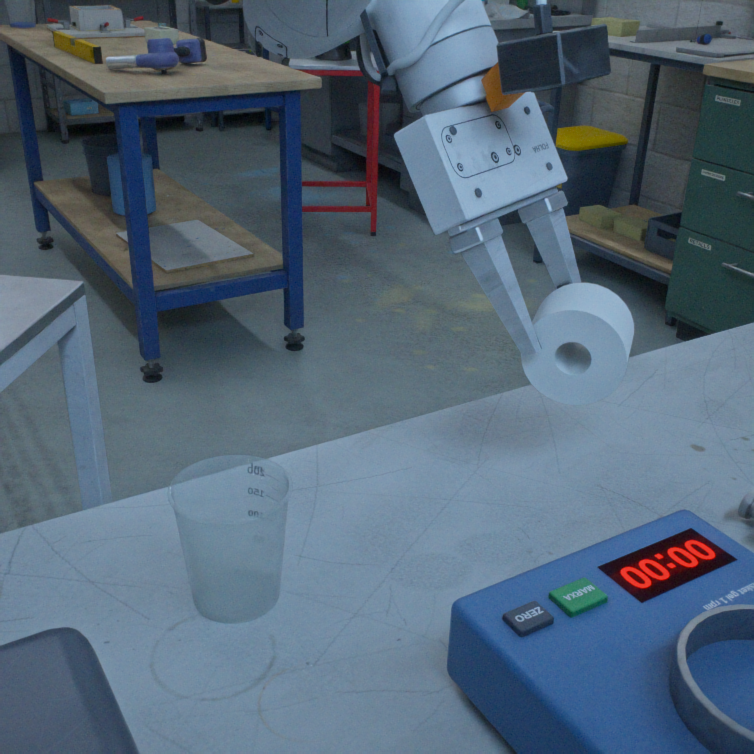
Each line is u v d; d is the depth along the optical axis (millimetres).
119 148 2462
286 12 588
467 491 684
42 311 977
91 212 3319
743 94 2650
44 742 261
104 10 3256
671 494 688
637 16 3813
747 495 649
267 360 2918
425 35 604
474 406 803
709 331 2962
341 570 599
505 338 3114
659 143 3854
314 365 2894
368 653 533
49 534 626
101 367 2845
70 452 2401
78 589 577
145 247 2580
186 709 493
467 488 688
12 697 276
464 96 622
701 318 2956
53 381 2755
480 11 624
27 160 3622
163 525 638
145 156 3269
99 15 3255
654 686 433
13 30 3337
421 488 686
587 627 467
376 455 726
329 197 4594
